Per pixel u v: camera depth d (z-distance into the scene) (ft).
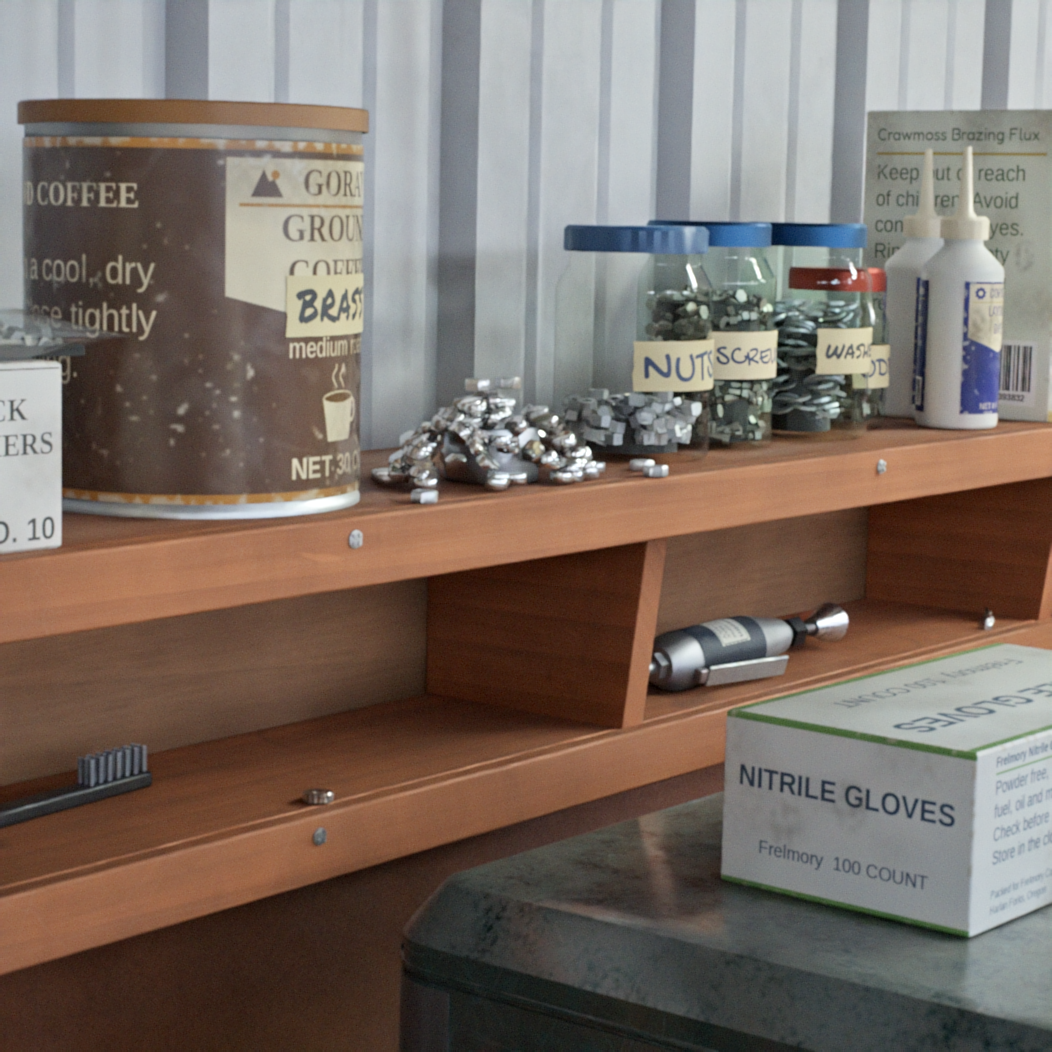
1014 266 5.332
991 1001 2.824
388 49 4.666
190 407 3.406
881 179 5.531
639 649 4.275
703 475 4.178
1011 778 3.101
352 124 3.507
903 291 5.306
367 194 4.670
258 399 3.433
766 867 3.248
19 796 3.712
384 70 4.663
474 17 4.871
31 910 3.216
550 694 4.381
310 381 3.485
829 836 3.179
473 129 4.900
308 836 3.628
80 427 3.444
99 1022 4.051
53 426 3.088
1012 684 3.479
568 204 5.152
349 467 3.595
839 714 3.246
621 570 4.259
